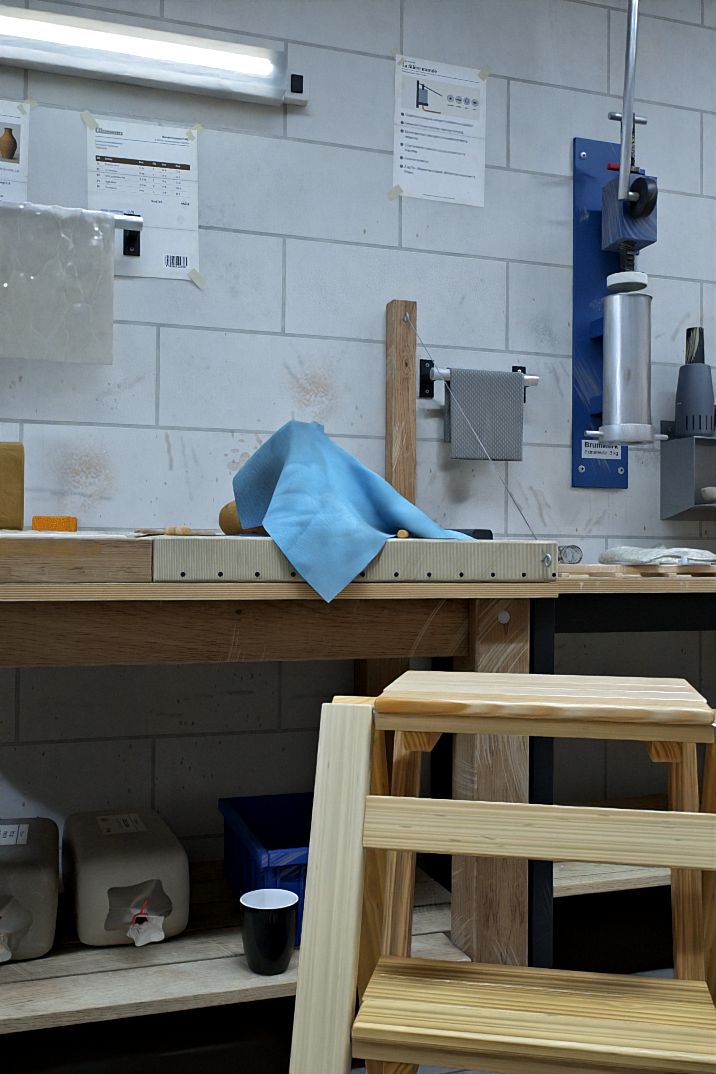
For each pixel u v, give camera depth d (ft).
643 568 5.929
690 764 3.730
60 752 6.283
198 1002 4.521
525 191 7.332
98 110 6.400
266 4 6.748
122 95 6.448
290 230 6.781
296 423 4.799
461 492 7.147
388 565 4.704
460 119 7.176
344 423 6.884
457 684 3.803
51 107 6.311
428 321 7.084
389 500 4.936
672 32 7.739
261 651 4.699
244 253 6.682
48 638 4.406
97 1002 4.426
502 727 3.399
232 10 6.676
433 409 7.088
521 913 5.008
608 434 7.042
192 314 6.570
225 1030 5.294
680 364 7.726
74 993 4.515
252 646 4.686
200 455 6.576
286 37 6.788
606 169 7.506
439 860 6.872
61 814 6.281
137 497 6.447
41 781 6.246
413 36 7.074
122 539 4.334
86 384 6.358
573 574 6.495
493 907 4.961
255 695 6.670
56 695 6.280
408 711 3.435
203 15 6.615
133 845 5.220
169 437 6.515
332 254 6.871
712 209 7.833
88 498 6.353
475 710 3.391
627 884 5.776
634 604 5.827
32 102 6.270
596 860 3.223
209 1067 4.912
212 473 6.599
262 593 4.520
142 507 6.456
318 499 4.672
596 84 7.526
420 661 7.036
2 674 6.183
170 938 5.166
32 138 6.274
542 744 5.604
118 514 6.409
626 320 7.008
